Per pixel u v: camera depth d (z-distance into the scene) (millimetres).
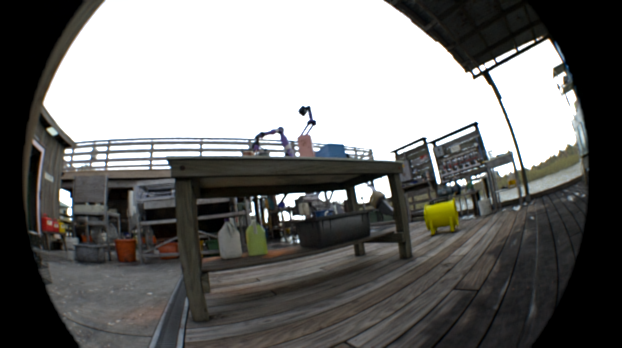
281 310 944
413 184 4095
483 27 1586
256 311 943
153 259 2780
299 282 1445
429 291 811
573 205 638
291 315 872
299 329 719
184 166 917
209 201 3059
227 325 765
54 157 2106
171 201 2765
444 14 1606
